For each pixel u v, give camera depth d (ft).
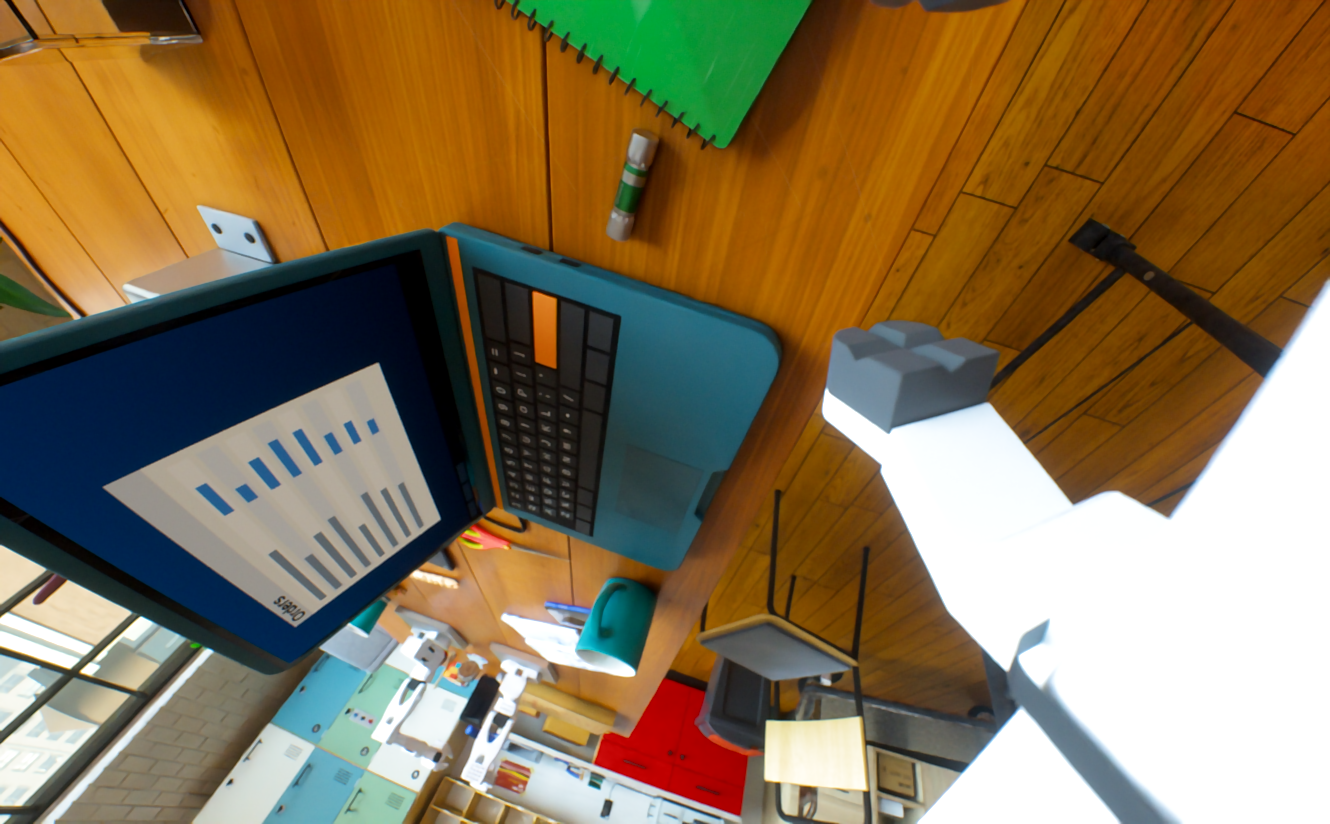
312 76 0.695
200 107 0.790
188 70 0.741
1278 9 1.615
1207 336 2.588
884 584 5.550
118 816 6.066
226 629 0.812
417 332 0.851
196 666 6.982
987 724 5.811
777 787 4.112
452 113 0.683
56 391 0.446
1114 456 3.376
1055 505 0.167
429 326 0.868
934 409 0.184
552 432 1.100
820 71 0.527
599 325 0.825
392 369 0.846
